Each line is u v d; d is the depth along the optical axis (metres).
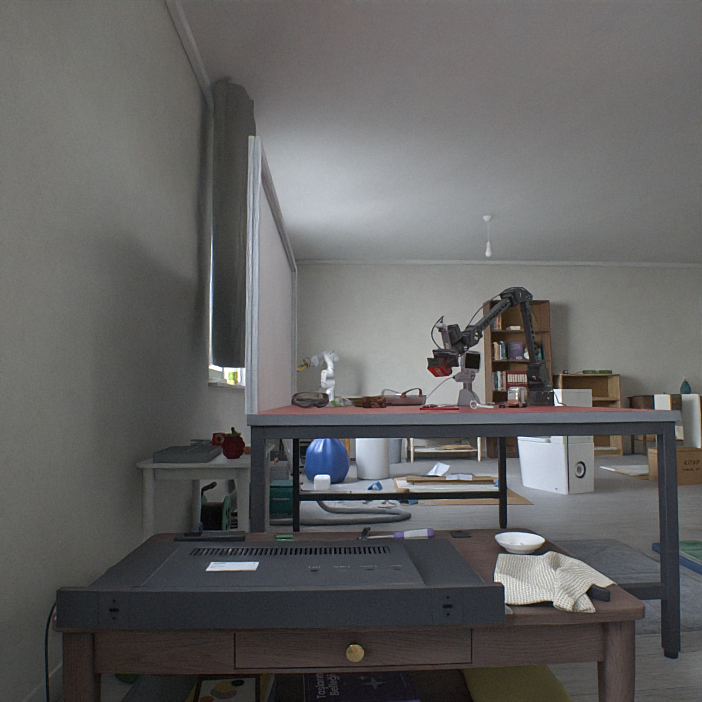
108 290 1.768
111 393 1.792
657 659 1.548
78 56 1.519
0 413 1.164
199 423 3.045
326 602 0.860
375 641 0.929
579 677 1.465
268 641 0.923
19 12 1.207
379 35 2.658
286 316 2.924
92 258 1.642
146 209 2.141
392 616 0.862
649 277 7.316
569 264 7.232
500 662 0.936
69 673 0.893
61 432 1.443
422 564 1.093
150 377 2.197
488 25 2.576
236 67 2.915
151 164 2.196
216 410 3.519
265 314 2.007
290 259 3.039
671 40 2.649
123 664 0.912
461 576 1.016
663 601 1.583
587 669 1.508
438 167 4.251
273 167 4.237
